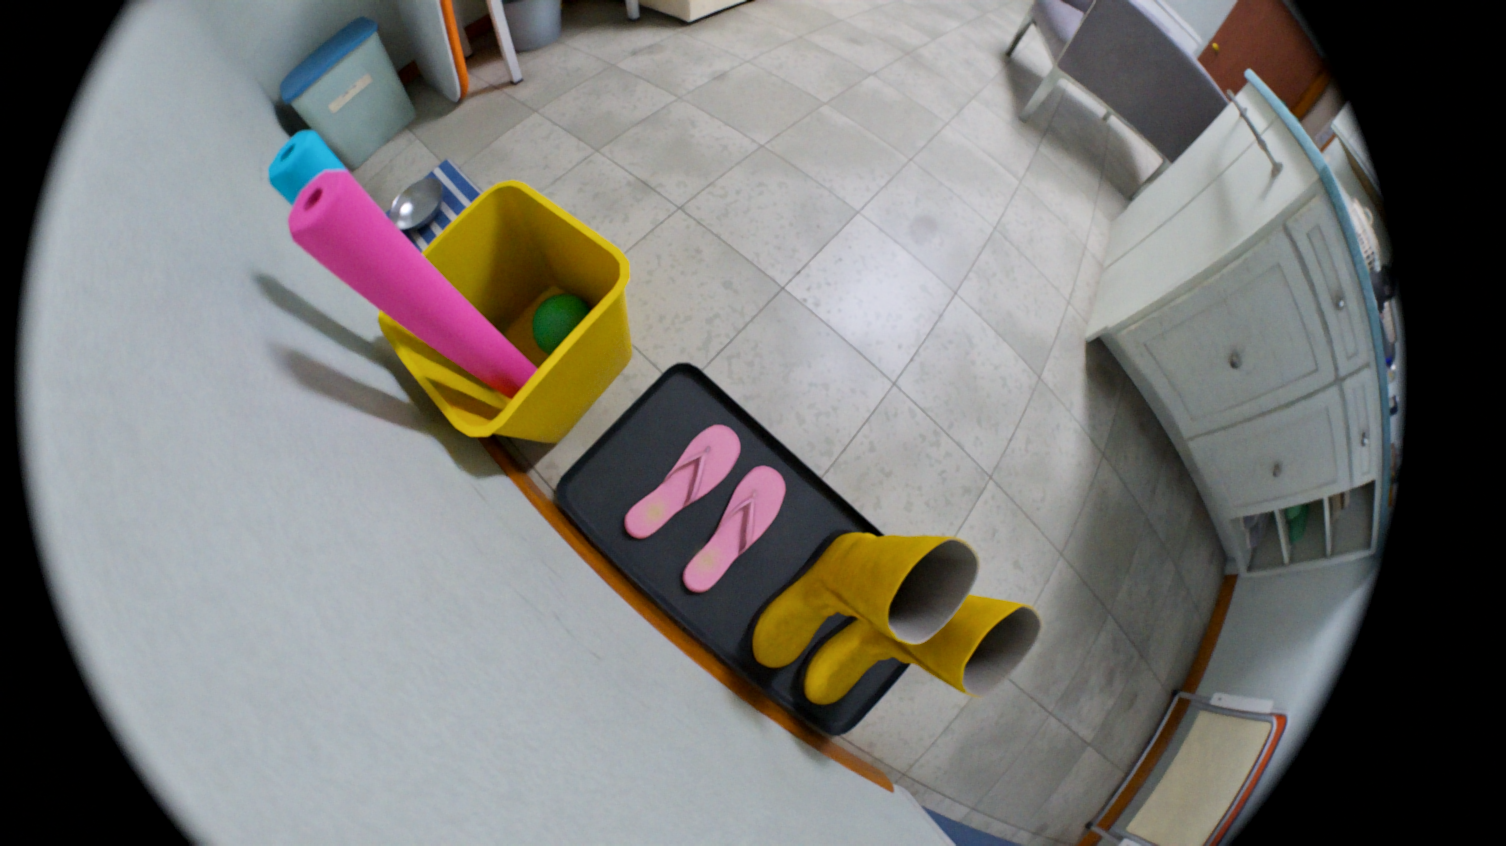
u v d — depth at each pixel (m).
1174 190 0.651
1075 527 0.741
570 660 0.339
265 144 0.484
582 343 0.567
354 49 0.681
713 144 1.004
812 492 0.761
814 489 0.763
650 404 0.801
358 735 0.100
